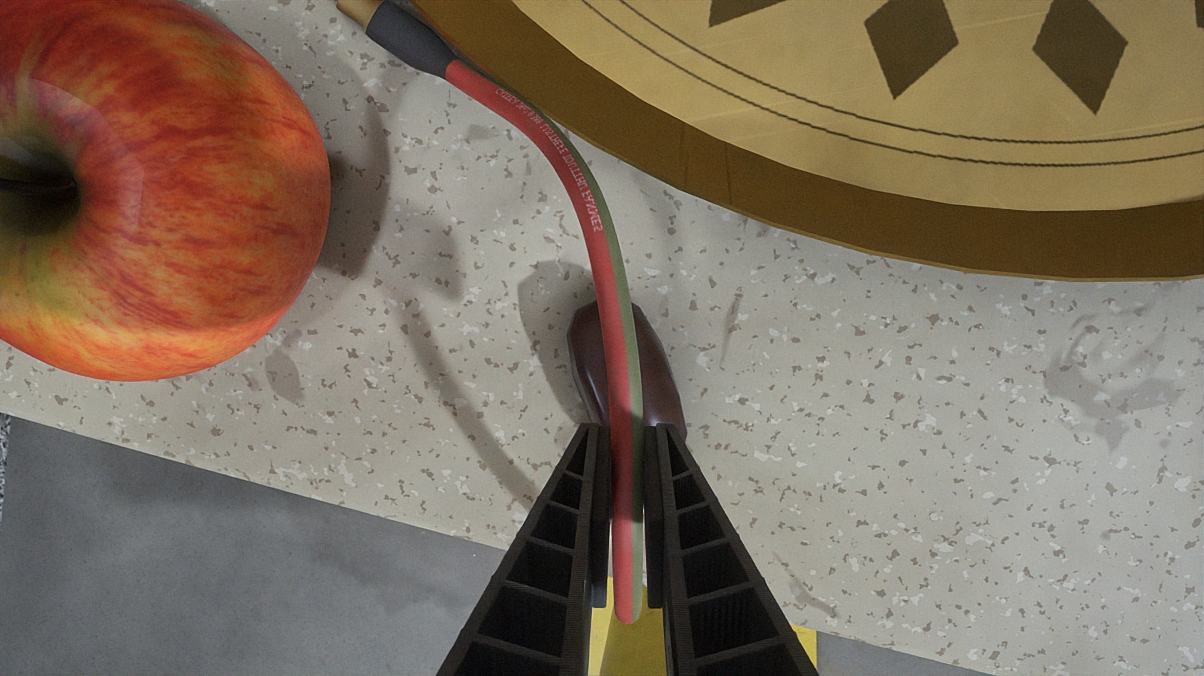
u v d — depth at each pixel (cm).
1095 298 17.1
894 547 18.3
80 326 12.9
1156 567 17.7
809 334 17.8
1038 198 16.5
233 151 13.3
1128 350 17.1
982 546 18.1
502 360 18.5
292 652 121.1
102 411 19.7
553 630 8.6
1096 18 15.9
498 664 7.8
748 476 18.4
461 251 18.3
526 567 9.8
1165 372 17.1
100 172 12.5
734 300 17.8
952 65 16.3
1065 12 16.0
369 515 116.7
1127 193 16.3
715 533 10.4
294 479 19.5
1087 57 16.0
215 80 13.4
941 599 18.3
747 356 18.0
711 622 8.6
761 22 16.6
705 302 17.9
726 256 17.7
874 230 15.8
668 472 11.6
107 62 12.4
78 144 12.5
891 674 112.3
